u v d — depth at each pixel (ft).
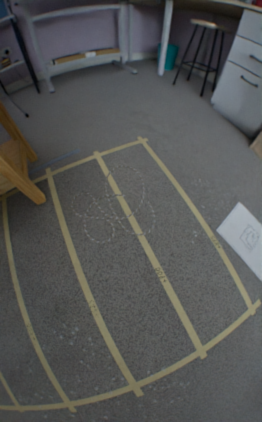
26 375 0.991
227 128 2.466
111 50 2.919
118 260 1.519
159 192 1.837
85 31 2.809
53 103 2.834
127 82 3.223
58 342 1.186
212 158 2.095
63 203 1.779
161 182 1.897
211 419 0.738
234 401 0.812
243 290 1.361
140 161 2.038
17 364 1.034
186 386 0.989
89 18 2.407
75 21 2.364
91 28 2.769
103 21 2.638
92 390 0.987
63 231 1.637
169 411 0.861
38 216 1.712
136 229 1.647
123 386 1.017
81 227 1.659
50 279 1.433
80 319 1.289
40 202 1.748
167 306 1.340
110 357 1.146
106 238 1.610
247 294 1.340
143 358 1.142
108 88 3.056
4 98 3.398
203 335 1.209
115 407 0.903
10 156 1.488
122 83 3.192
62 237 1.612
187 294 1.380
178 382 1.016
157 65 3.890
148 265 1.499
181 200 1.794
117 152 2.108
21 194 1.842
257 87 1.567
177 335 1.225
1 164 1.035
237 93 1.983
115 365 1.113
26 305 1.314
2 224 1.669
